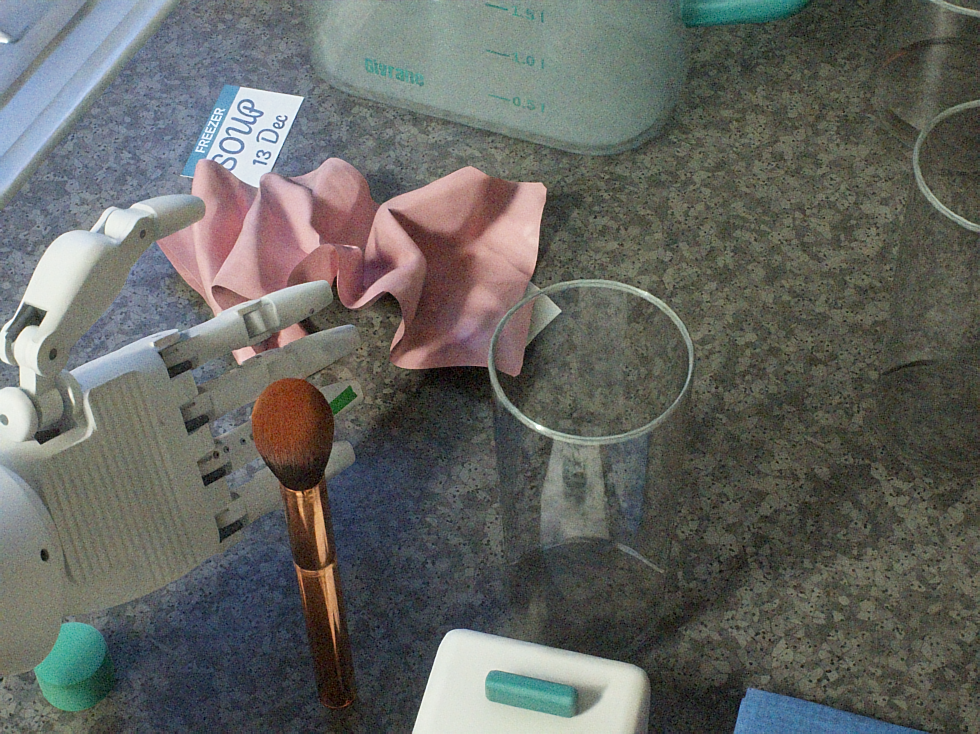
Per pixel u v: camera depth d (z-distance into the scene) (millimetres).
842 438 784
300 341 725
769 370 807
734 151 889
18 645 565
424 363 809
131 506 636
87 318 617
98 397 630
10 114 912
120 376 639
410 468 780
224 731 707
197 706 714
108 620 738
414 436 790
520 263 845
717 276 841
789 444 783
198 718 711
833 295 832
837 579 742
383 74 888
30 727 710
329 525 627
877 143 890
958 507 761
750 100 910
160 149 899
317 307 729
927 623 729
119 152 898
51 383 617
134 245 631
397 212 820
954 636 725
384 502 770
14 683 722
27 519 572
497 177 882
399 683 718
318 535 625
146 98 921
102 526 624
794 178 877
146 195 880
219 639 732
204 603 742
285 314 717
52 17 965
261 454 590
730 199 870
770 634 727
